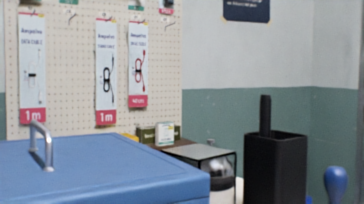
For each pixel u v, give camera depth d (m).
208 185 0.402
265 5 2.285
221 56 2.141
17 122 1.591
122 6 1.799
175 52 1.963
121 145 0.545
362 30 2.208
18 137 1.597
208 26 2.083
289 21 2.399
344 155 2.337
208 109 2.118
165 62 1.936
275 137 0.590
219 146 2.174
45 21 1.624
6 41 1.550
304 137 0.536
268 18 2.304
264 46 2.304
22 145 0.536
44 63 1.606
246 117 2.265
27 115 1.587
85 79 1.729
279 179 0.509
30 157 0.467
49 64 1.643
